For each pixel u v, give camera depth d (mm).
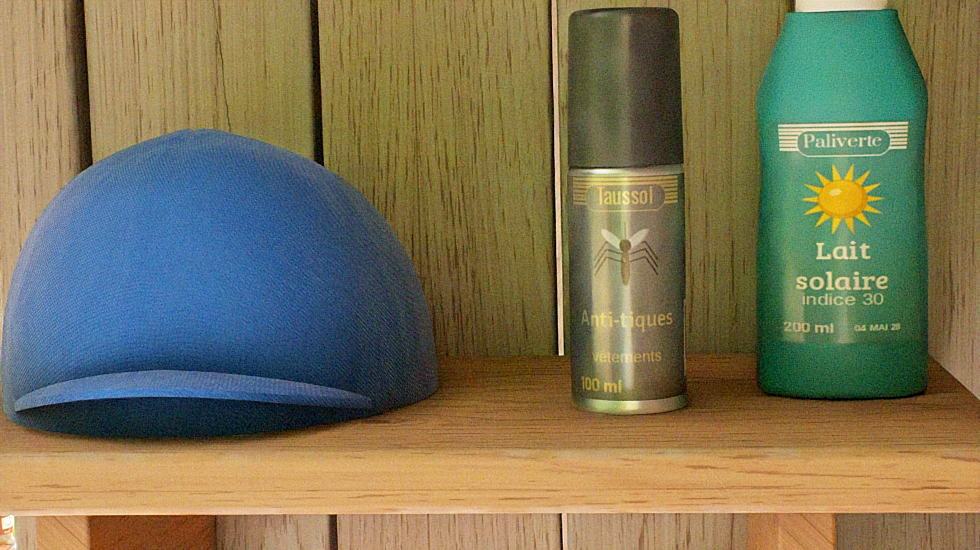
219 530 758
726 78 716
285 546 757
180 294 568
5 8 730
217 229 572
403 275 626
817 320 607
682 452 535
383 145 731
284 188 587
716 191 722
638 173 584
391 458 543
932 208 716
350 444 554
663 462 535
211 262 569
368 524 752
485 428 575
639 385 592
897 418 576
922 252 610
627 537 743
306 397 572
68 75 731
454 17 722
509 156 728
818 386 610
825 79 598
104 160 607
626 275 588
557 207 5290
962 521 731
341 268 590
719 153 720
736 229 723
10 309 616
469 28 722
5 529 4473
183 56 734
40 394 579
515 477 540
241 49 731
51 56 730
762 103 612
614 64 581
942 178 714
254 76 732
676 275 596
